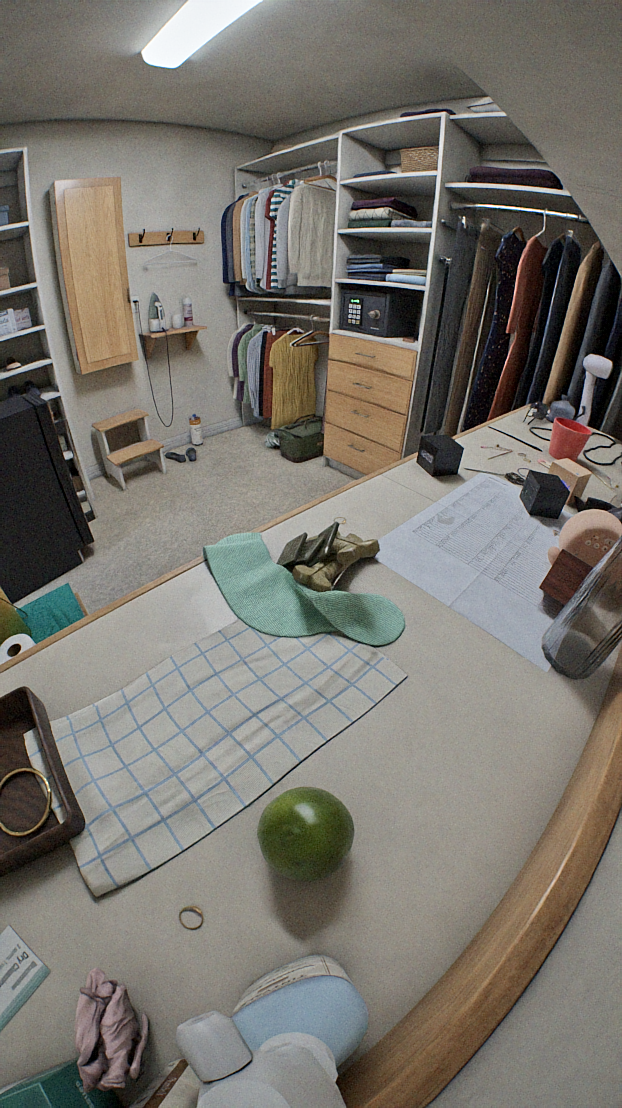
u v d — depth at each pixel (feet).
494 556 1.773
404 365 5.857
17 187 3.655
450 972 0.547
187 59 2.420
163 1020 0.453
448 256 4.742
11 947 0.497
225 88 3.398
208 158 5.506
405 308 5.978
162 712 1.115
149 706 1.126
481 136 3.372
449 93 3.191
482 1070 0.257
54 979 0.469
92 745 0.993
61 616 3.167
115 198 4.696
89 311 5.760
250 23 1.805
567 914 0.500
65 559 5.619
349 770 1.008
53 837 0.707
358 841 0.850
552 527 2.001
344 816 0.745
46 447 4.631
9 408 4.198
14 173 3.402
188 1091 0.263
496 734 1.082
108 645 1.303
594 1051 0.167
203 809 0.895
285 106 4.210
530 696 1.183
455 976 0.516
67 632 1.332
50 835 0.695
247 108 4.223
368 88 3.423
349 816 0.764
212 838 0.840
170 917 0.665
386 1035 0.445
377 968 0.590
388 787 0.967
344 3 1.470
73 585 5.534
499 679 1.243
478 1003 0.389
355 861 0.808
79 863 0.704
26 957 0.490
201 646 1.321
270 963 0.600
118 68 2.280
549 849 0.702
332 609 1.375
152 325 6.999
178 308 7.440
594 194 0.819
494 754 1.030
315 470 8.558
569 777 0.943
